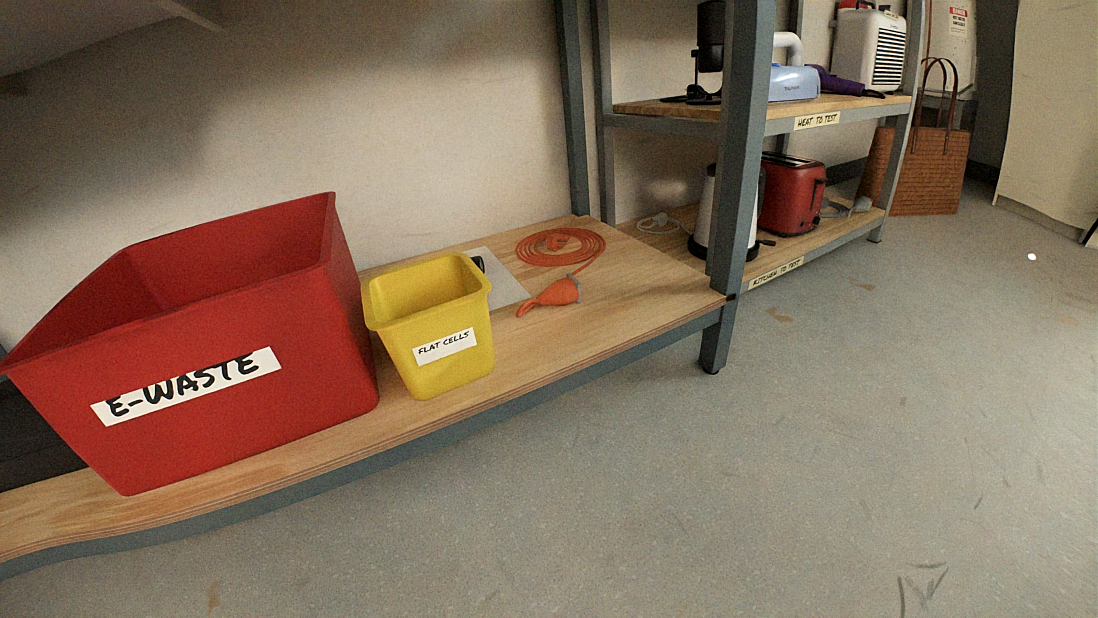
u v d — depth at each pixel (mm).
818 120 730
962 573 297
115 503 343
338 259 511
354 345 434
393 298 536
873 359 698
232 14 595
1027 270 849
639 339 567
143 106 583
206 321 334
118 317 479
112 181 600
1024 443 411
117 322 473
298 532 516
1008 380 551
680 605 397
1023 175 1116
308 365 405
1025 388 511
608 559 459
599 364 557
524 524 514
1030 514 311
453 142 879
